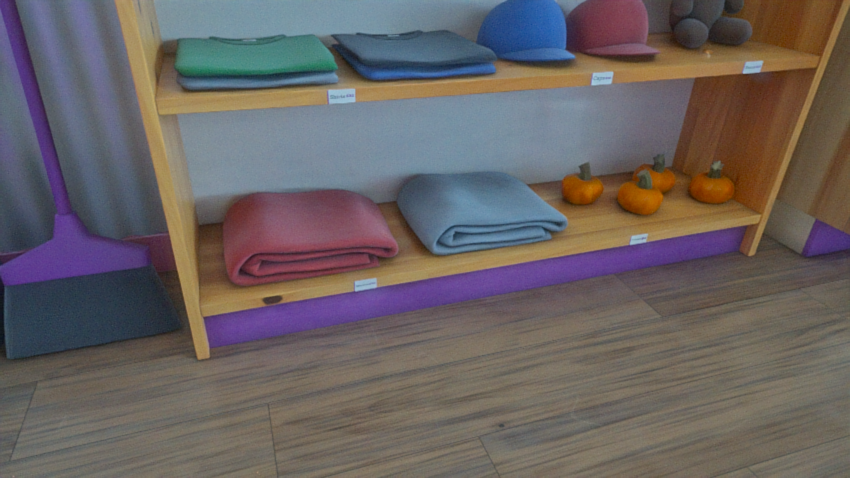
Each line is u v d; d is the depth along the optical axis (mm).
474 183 1383
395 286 1197
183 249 974
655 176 1486
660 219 1390
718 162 1455
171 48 1118
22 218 1207
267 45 1067
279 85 917
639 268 1417
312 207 1251
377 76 963
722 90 1486
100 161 1194
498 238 1235
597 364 1110
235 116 1218
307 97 923
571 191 1428
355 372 1073
